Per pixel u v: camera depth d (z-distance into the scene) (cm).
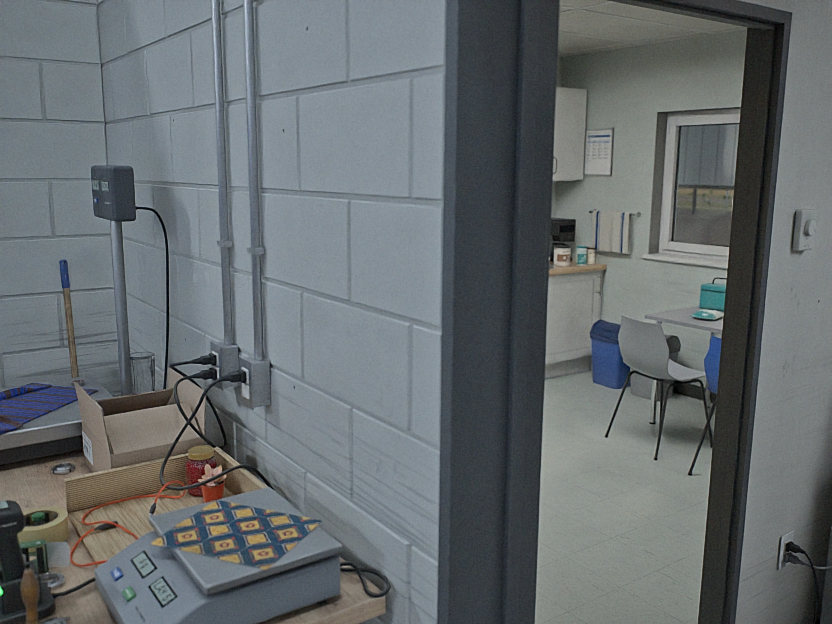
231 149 186.9
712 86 535.0
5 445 195.3
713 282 521.9
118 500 178.1
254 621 130.5
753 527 237.6
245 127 178.9
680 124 570.8
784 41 206.7
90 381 241.8
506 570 136.1
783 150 214.6
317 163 152.3
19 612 132.3
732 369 228.9
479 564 133.2
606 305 633.4
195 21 197.5
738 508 232.0
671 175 581.6
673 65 558.7
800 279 230.7
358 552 154.5
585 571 325.6
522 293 127.4
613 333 590.2
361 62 135.4
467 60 115.0
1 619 130.3
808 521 258.2
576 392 585.1
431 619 135.2
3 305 270.0
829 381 251.4
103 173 216.3
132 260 269.0
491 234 123.1
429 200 123.9
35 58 263.9
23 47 261.3
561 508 385.7
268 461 187.9
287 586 133.2
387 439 141.2
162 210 235.5
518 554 136.8
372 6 130.8
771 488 240.3
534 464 137.3
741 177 220.3
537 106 124.5
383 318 138.0
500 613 138.3
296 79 155.8
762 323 222.3
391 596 145.5
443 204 120.0
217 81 184.2
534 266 129.7
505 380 129.9
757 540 240.3
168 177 228.0
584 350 631.7
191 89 205.0
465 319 122.7
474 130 117.8
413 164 125.6
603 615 293.6
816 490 258.1
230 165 188.5
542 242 129.9
